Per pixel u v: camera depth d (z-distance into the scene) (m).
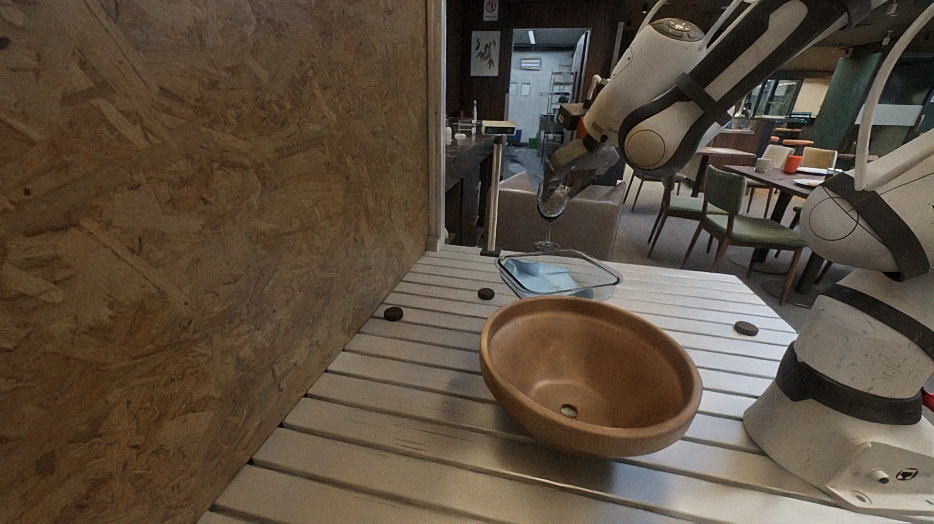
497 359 0.530
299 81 0.468
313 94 0.499
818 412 0.436
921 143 0.326
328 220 0.569
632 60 0.496
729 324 0.783
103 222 0.273
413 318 0.762
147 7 0.286
